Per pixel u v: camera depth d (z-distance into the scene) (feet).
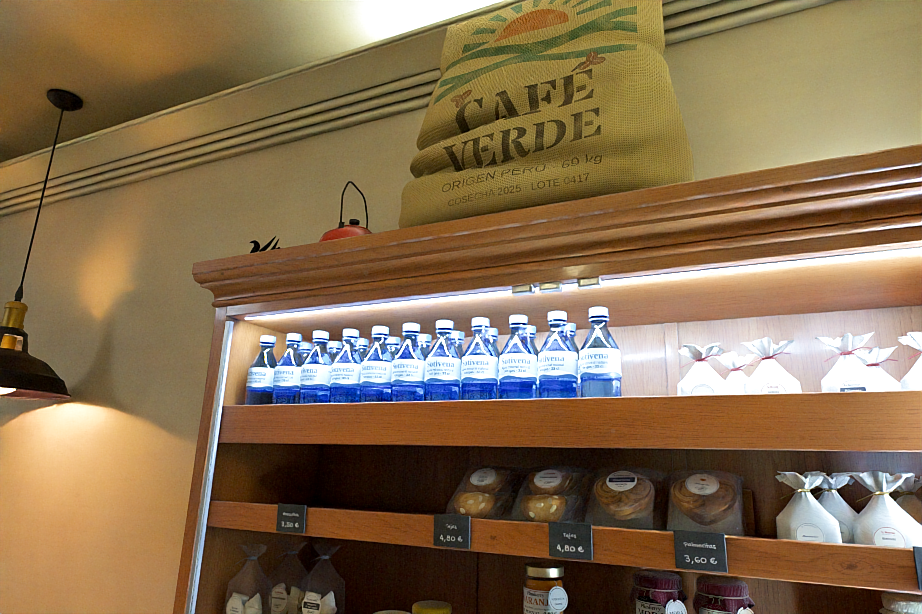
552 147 3.062
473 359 3.184
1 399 6.669
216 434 3.654
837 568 2.210
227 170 5.997
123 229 6.497
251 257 3.695
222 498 3.698
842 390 2.443
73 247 6.820
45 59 5.759
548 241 2.940
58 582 5.536
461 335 3.648
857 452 3.127
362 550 4.213
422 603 3.438
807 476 2.530
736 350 3.501
